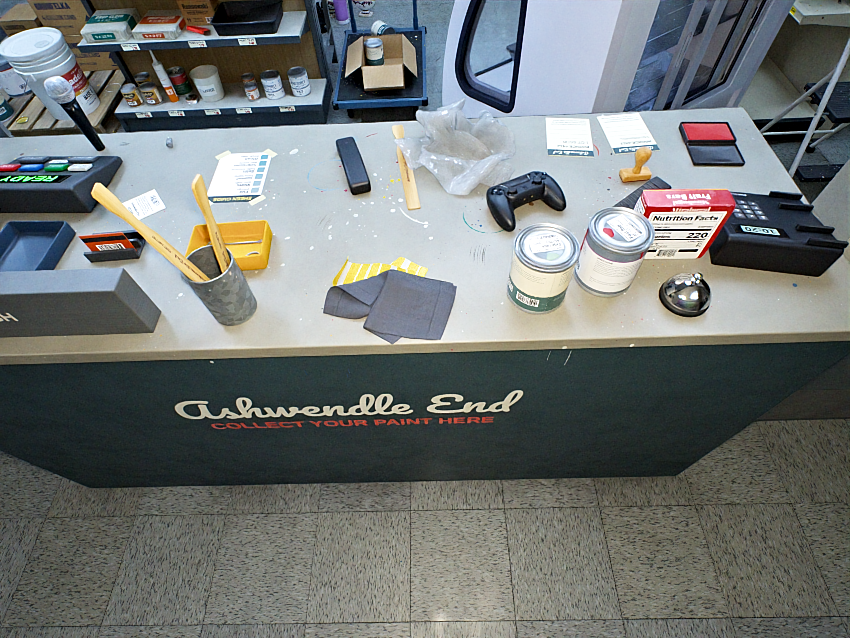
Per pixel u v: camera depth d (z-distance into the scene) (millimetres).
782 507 1499
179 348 836
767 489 1531
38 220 1040
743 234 840
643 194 820
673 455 1385
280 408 1075
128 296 788
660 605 1364
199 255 801
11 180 1017
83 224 1027
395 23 3449
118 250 943
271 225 1003
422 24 3424
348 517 1533
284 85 2787
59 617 1406
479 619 1362
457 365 915
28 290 758
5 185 1000
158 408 1070
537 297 808
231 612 1396
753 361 914
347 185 1066
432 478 1559
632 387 1004
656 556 1435
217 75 2646
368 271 907
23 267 956
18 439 1223
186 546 1503
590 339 817
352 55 2672
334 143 1156
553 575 1417
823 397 1488
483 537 1484
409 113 2801
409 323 839
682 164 1062
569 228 964
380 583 1423
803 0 2084
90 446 1272
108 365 901
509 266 913
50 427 1157
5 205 1030
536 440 1268
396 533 1500
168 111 2685
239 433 1204
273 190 1066
